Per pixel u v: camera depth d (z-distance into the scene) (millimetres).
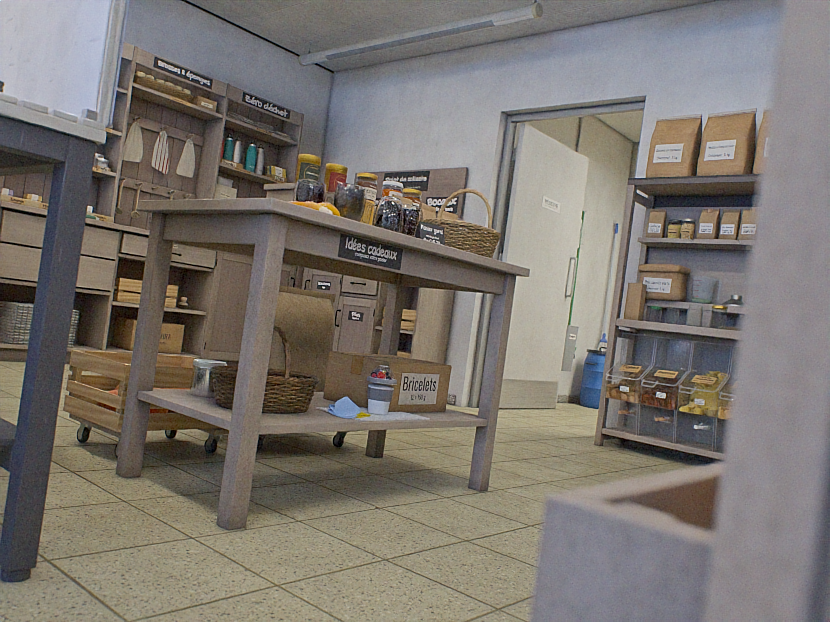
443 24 4556
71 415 2286
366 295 5064
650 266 3869
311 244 1753
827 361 191
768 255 227
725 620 223
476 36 4959
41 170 1343
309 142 5989
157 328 1984
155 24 4892
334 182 2359
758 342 226
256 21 5224
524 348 5257
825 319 195
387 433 3330
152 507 1725
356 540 1686
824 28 213
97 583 1251
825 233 200
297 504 1924
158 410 2217
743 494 222
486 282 2318
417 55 5459
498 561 1673
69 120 1196
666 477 453
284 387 1881
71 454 2132
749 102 3856
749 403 226
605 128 6497
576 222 5659
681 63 4124
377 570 1504
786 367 209
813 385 196
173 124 5022
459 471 2670
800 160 216
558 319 5589
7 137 1136
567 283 5642
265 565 1445
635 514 337
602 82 4442
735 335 3480
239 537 1594
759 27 3861
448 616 1315
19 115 1137
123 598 1205
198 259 4843
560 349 5656
